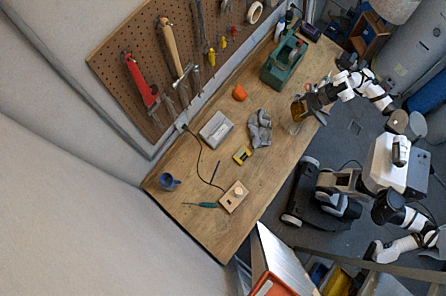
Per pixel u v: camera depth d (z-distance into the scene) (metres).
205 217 1.283
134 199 0.947
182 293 0.488
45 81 0.454
